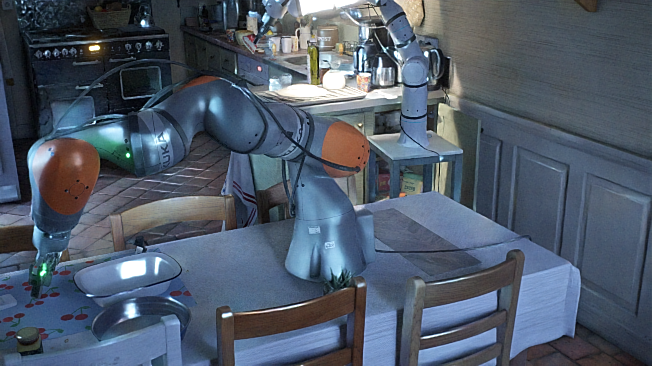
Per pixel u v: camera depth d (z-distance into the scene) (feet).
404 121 11.757
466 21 12.363
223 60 19.117
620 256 10.025
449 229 7.915
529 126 11.188
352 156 6.409
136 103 20.128
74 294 6.601
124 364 4.912
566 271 7.096
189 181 17.247
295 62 16.531
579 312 10.876
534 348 10.301
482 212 12.694
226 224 8.119
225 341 5.314
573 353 10.163
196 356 5.624
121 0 21.100
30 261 13.194
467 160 12.433
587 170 10.320
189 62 22.083
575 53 10.273
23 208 15.709
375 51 14.098
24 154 19.482
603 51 9.814
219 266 7.123
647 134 9.378
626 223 9.840
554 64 10.675
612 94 9.793
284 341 5.841
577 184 10.538
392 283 6.742
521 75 11.350
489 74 12.041
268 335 5.403
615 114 9.800
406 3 13.499
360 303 5.723
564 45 10.437
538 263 7.096
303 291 6.617
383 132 13.661
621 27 9.481
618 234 9.997
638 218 9.642
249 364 5.758
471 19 12.235
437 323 6.515
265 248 7.508
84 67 19.237
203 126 5.543
